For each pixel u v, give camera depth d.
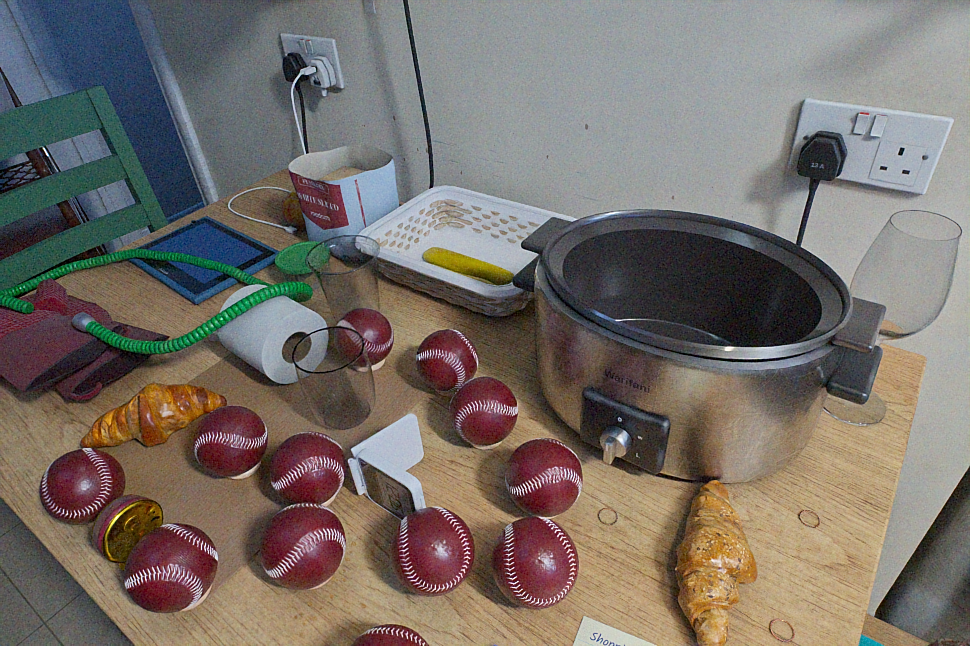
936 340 0.756
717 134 0.781
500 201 0.989
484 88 0.954
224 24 1.244
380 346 0.750
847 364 0.556
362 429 0.708
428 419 0.717
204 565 0.525
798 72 0.689
